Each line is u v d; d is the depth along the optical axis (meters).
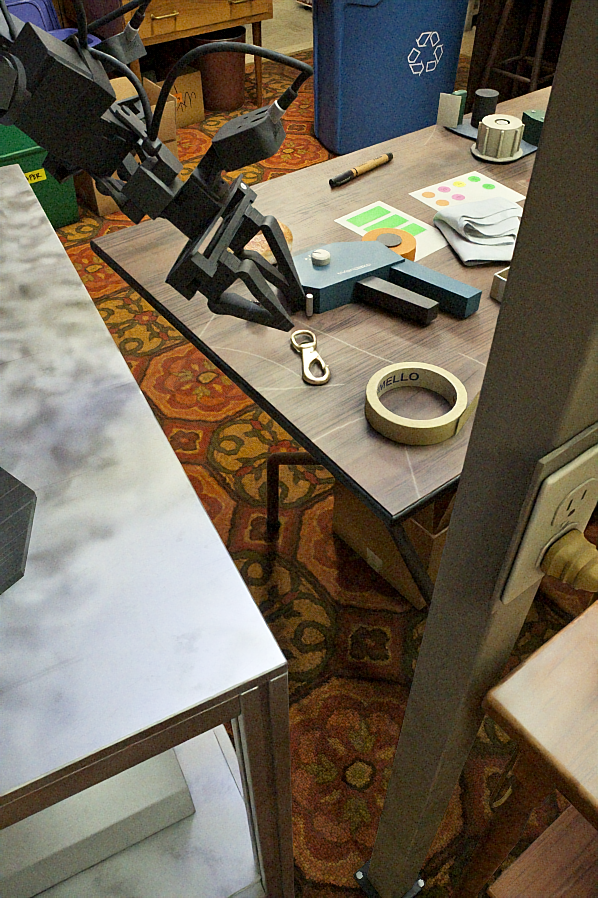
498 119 1.103
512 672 0.537
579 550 0.417
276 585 1.444
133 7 0.646
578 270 0.304
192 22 2.762
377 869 1.002
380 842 0.930
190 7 2.725
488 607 0.454
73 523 0.620
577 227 0.295
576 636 0.556
